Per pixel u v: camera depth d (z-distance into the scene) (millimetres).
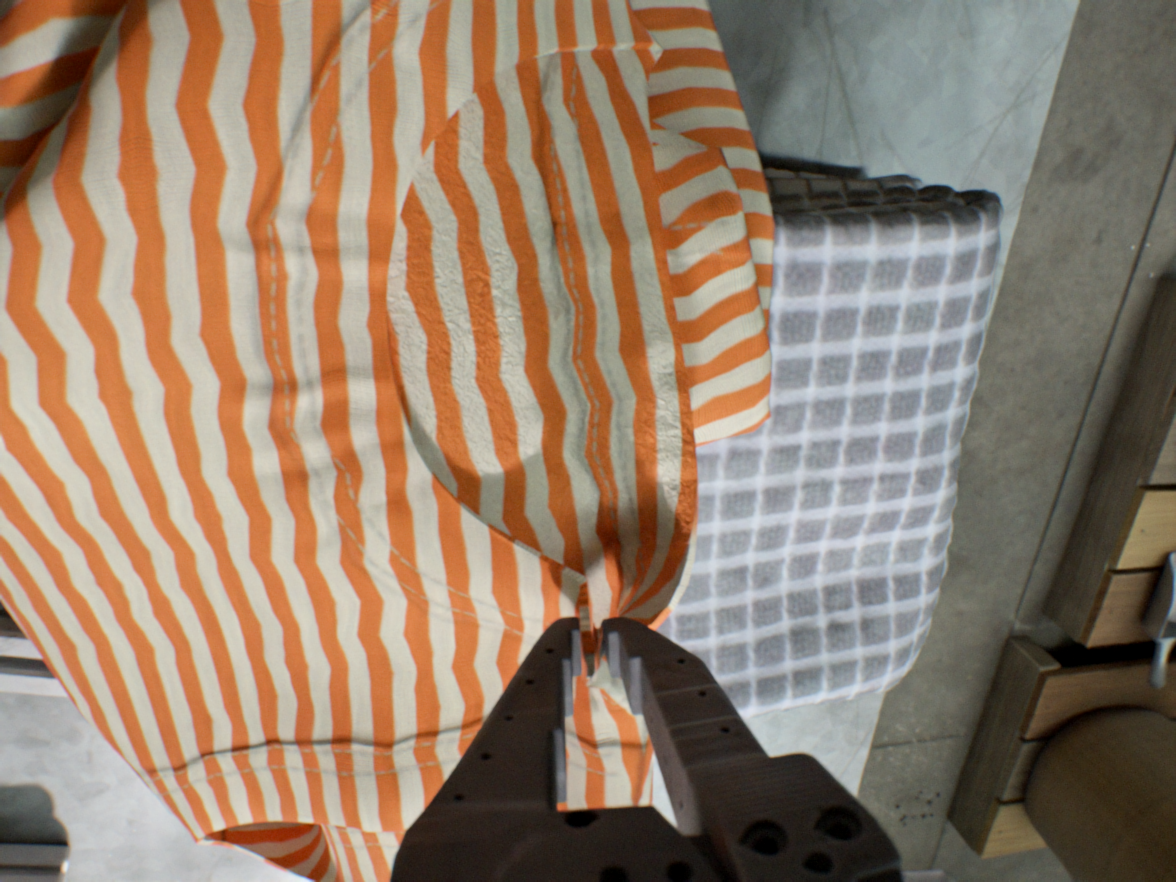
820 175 266
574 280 190
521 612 204
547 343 190
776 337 217
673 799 159
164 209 160
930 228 215
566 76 192
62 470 187
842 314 219
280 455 187
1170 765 1520
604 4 197
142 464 187
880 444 240
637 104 197
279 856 270
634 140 194
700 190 197
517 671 173
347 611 202
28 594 215
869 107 273
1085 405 1502
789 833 118
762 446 230
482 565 196
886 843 116
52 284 161
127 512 195
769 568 250
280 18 155
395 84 168
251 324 176
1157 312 1431
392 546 193
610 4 199
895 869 114
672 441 198
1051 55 282
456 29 172
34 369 170
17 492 190
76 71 157
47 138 156
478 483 194
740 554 244
